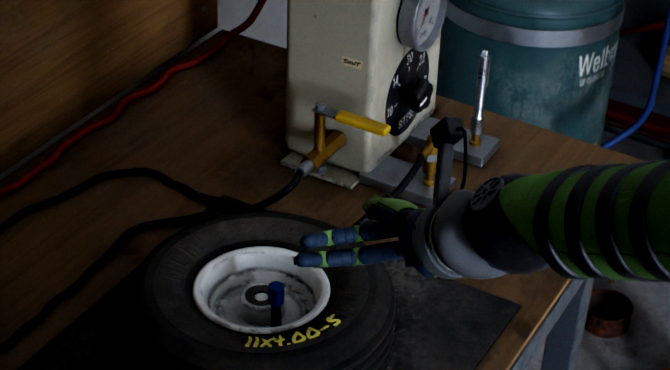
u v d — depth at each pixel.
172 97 1.756
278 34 2.170
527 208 0.857
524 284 1.425
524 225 0.859
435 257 0.979
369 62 1.491
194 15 1.870
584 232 0.795
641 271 0.768
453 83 2.382
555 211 0.824
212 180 1.584
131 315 1.225
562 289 1.421
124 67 1.752
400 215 1.047
